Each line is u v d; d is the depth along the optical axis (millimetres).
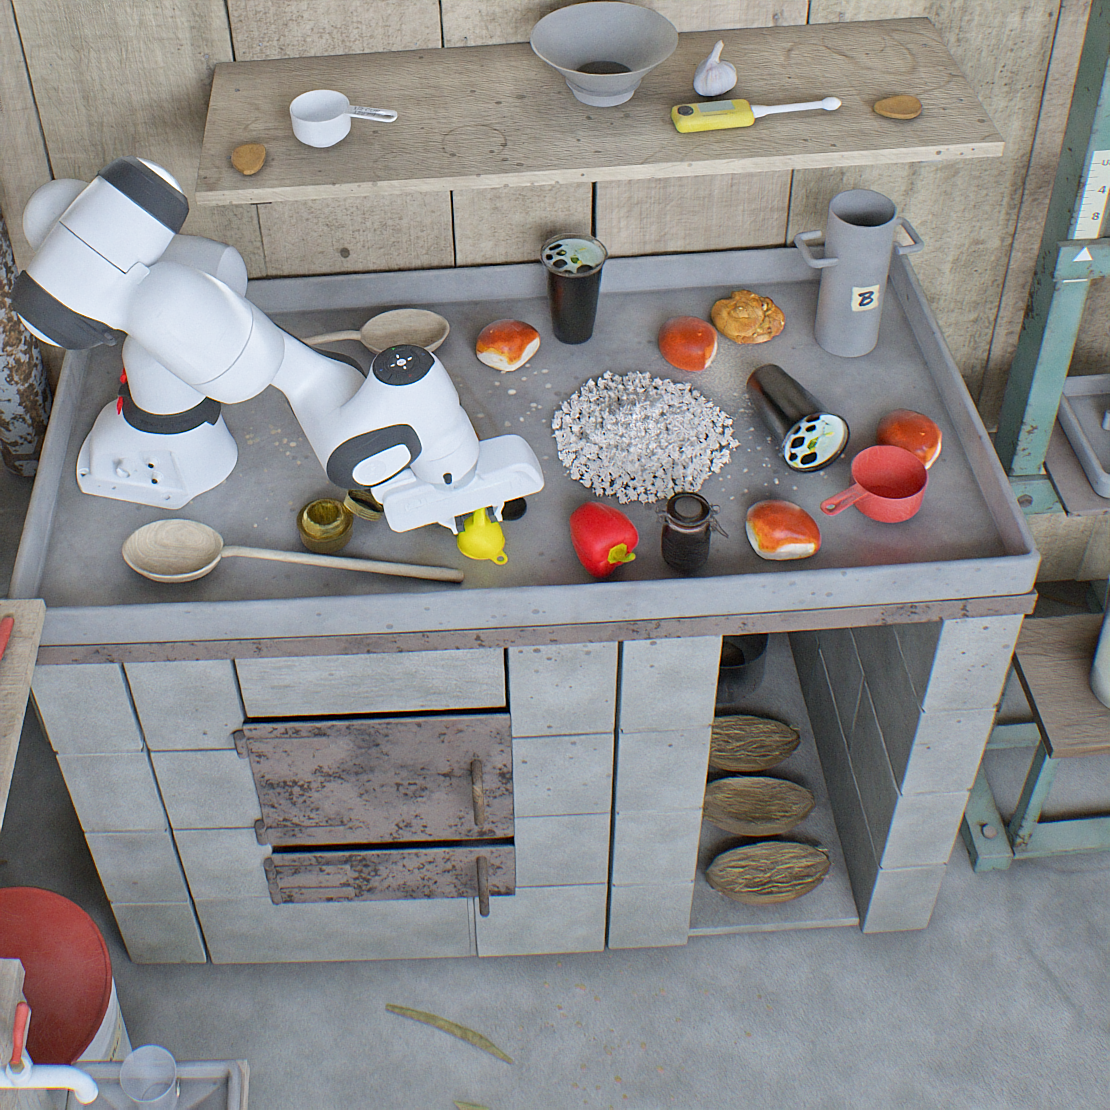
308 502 2015
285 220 2289
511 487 1849
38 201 1642
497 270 2297
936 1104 2042
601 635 1830
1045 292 1973
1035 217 2271
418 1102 2123
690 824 2081
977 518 1886
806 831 2403
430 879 2141
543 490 1996
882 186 2240
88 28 2103
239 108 2024
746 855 2334
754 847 2338
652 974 2251
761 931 2290
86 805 2067
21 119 2190
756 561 1866
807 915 2284
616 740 1991
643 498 1958
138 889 2196
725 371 2150
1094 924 2233
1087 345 2419
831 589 1779
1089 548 2706
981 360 2439
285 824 2060
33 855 2508
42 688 1912
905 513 1866
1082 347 2421
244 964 2322
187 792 2038
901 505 1855
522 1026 2204
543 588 1790
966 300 2366
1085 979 2164
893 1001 2175
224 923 2246
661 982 2239
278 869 2122
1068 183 1878
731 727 2532
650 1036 2172
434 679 1886
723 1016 2186
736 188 2246
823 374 2128
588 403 2106
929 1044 2115
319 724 1924
